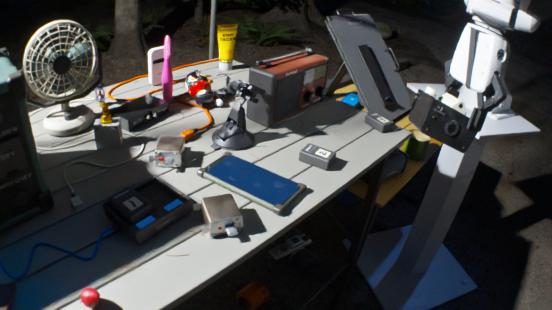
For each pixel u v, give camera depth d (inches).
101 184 20.85
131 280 15.12
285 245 36.87
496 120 36.55
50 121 24.78
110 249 16.53
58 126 24.54
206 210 18.47
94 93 32.41
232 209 18.76
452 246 58.92
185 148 25.52
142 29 118.57
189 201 19.30
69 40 23.43
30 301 12.56
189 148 25.57
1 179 14.65
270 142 27.41
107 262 15.77
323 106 34.23
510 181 80.00
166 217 18.11
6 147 14.19
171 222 18.60
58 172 21.16
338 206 66.68
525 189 77.32
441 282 50.89
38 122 26.56
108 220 18.26
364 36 57.94
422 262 50.98
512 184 78.84
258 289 32.52
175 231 18.40
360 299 48.39
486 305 46.88
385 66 59.81
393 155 42.88
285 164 25.07
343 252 56.55
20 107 14.29
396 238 59.49
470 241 60.19
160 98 29.95
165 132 27.15
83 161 22.39
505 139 102.11
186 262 16.66
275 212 20.30
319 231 60.40
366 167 25.77
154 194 19.85
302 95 31.38
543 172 86.11
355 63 53.71
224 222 18.19
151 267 16.03
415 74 147.77
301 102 31.72
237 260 17.29
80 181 20.91
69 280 14.27
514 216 67.42
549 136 111.04
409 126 57.13
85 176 21.26
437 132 21.67
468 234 61.90
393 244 58.16
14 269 13.77
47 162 21.93
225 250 17.70
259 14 210.27
